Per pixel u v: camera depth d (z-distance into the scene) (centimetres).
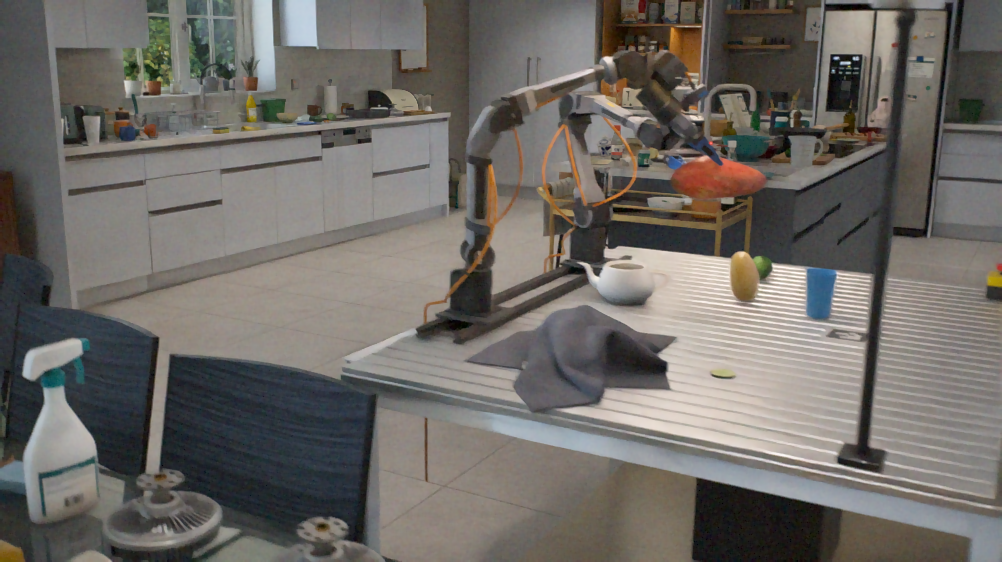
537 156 965.3
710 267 263.3
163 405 411.5
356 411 167.9
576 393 165.3
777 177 429.2
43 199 536.9
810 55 878.0
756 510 234.0
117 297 580.2
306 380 176.3
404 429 388.2
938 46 760.0
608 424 154.7
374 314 554.2
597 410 158.5
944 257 722.4
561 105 252.1
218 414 184.3
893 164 129.5
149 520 140.9
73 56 596.3
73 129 552.3
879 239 132.2
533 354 180.5
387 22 804.6
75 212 541.8
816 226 466.2
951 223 792.2
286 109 763.7
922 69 768.4
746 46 882.1
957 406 161.8
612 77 197.9
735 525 237.4
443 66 946.8
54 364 147.0
